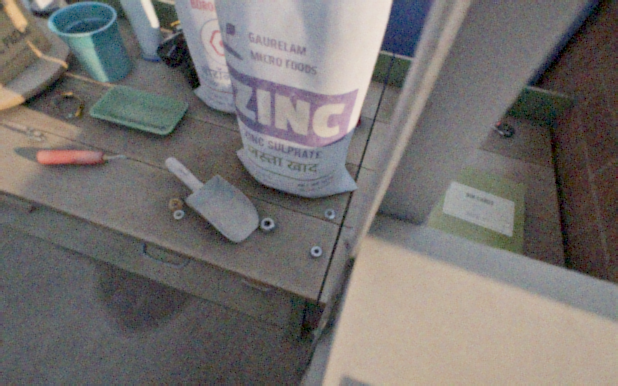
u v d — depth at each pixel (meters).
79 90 0.921
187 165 0.796
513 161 0.856
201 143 0.837
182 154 0.814
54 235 1.375
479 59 0.110
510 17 0.097
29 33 0.876
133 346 1.338
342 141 0.599
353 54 0.441
